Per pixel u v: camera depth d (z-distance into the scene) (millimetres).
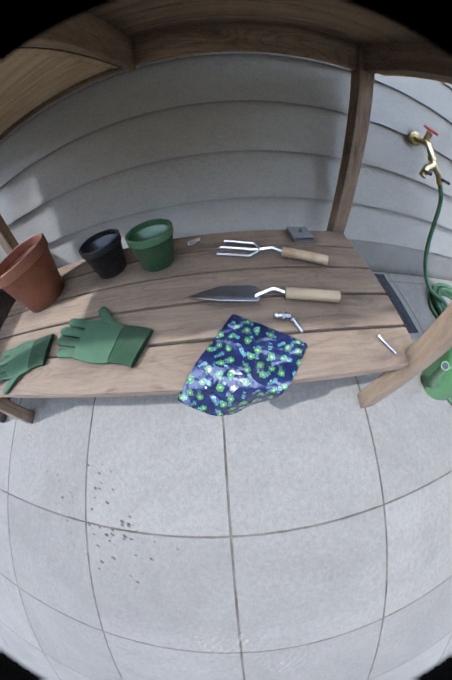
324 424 527
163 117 332
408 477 419
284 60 186
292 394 576
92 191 477
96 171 421
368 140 360
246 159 465
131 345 379
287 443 511
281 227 665
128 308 446
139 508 441
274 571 348
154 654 182
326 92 255
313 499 434
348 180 418
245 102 313
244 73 232
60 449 515
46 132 251
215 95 288
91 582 310
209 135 393
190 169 480
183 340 395
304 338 380
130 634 221
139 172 464
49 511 411
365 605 244
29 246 430
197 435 536
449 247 636
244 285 456
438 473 402
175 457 509
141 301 453
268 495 450
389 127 295
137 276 501
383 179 465
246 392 344
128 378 359
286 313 400
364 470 453
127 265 533
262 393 351
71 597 263
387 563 304
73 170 394
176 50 131
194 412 567
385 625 173
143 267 519
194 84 255
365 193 522
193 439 531
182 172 485
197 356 374
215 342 380
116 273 504
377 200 535
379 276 805
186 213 607
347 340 372
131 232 450
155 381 354
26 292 401
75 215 526
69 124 264
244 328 392
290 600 297
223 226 657
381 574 290
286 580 331
